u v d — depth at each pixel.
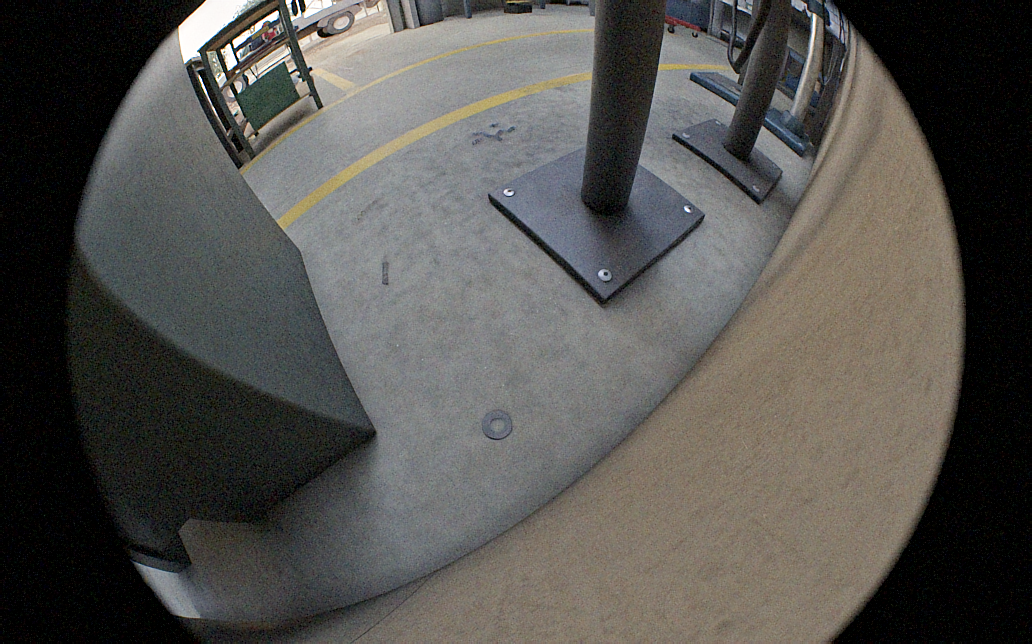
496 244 0.540
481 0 1.985
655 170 0.613
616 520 0.137
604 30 0.235
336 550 0.332
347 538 0.344
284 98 0.802
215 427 0.167
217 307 0.180
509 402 0.428
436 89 0.875
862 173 0.086
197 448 0.155
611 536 0.120
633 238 0.507
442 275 0.520
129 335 0.059
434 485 0.384
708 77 0.873
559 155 0.640
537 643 0.058
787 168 0.659
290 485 0.343
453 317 0.487
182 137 0.127
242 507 0.277
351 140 0.771
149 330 0.078
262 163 0.852
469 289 0.506
